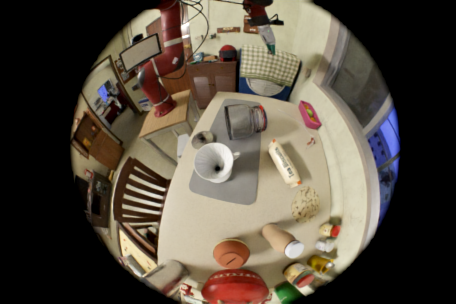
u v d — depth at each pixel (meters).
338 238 0.108
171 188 0.311
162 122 0.497
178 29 0.160
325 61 0.302
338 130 0.308
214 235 0.233
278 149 0.337
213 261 0.172
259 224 0.256
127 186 0.862
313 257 0.120
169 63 0.296
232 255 0.140
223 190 0.317
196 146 0.400
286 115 0.533
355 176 0.170
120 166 1.019
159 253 0.143
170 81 1.452
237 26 0.582
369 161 0.125
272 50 0.312
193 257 0.172
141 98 1.491
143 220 0.334
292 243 0.105
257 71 0.794
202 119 0.501
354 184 0.164
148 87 0.330
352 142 0.212
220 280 0.086
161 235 0.199
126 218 0.213
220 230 0.245
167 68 0.311
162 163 1.131
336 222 0.176
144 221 0.339
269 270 0.138
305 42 0.389
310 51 0.387
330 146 0.368
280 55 0.575
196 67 0.956
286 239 0.127
